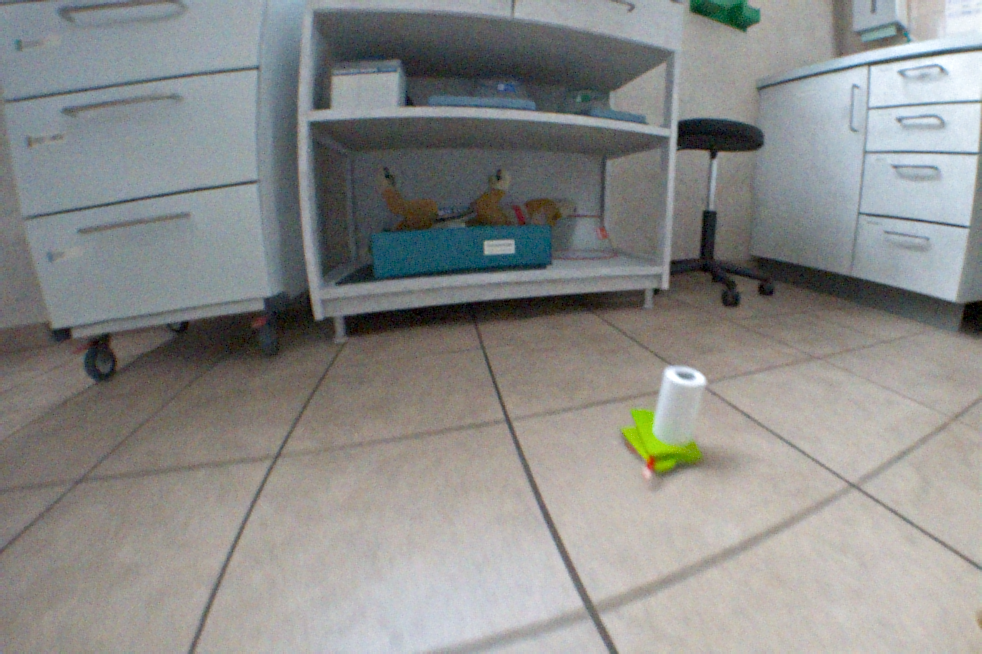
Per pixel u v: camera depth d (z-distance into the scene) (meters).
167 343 0.609
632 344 0.797
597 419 0.507
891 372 0.715
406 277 0.764
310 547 0.245
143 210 0.370
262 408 0.429
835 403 0.580
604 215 1.338
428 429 0.446
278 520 0.261
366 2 0.502
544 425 0.483
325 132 0.640
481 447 0.424
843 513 0.347
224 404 0.418
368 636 0.191
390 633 0.198
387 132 0.739
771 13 1.423
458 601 0.235
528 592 0.253
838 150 1.258
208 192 0.435
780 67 1.539
